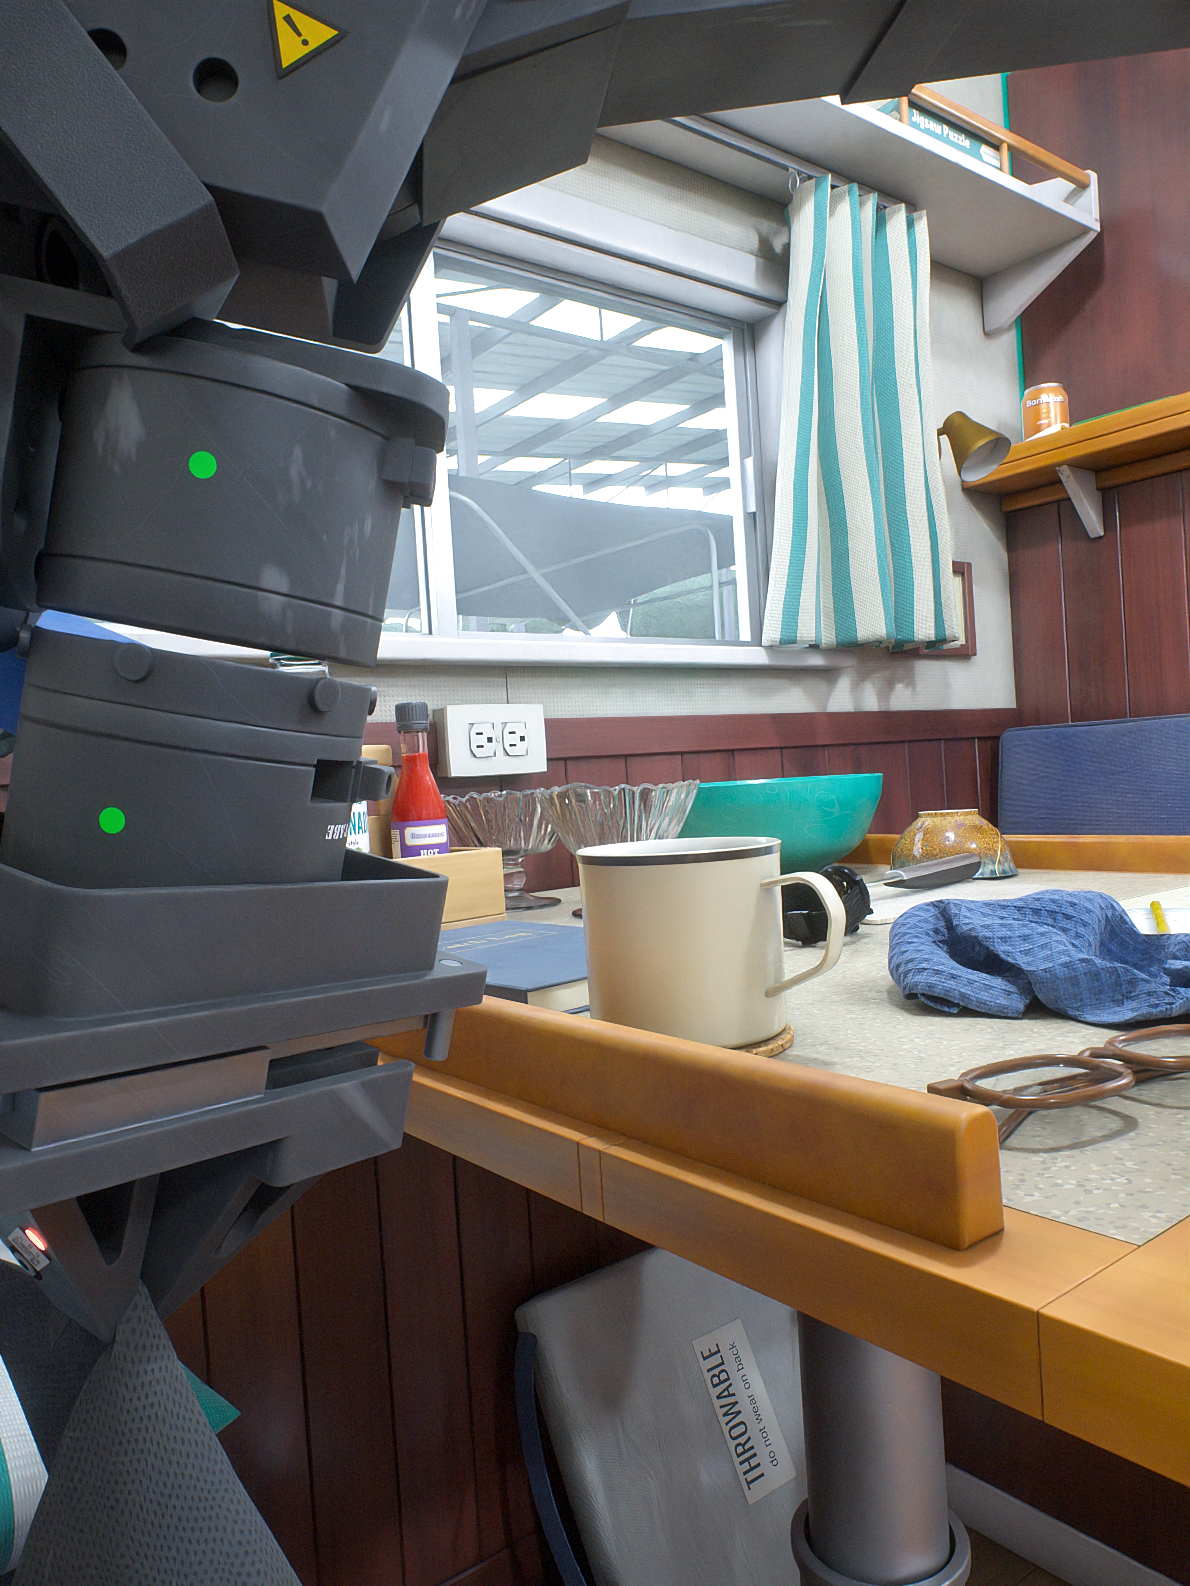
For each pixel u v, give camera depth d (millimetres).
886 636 1361
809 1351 782
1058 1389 230
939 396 1649
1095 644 1642
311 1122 190
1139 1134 334
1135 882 932
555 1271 1195
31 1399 225
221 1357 977
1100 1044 436
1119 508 1601
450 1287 1117
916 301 1421
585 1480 1069
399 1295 1083
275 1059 202
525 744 1146
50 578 177
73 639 172
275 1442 1005
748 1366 1201
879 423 1422
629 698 1275
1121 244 1648
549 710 1207
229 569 171
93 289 211
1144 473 1556
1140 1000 468
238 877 178
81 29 150
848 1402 759
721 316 1447
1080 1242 264
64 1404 222
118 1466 191
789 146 1313
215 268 160
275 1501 1004
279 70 156
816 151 1327
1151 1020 469
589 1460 1074
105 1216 197
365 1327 1061
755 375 1482
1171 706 1561
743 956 444
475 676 1151
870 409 1344
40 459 184
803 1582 797
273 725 178
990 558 1719
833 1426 767
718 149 1310
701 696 1344
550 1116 389
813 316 1309
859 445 1348
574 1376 1105
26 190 158
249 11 156
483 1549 1133
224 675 172
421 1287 1098
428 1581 1095
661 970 440
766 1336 1231
